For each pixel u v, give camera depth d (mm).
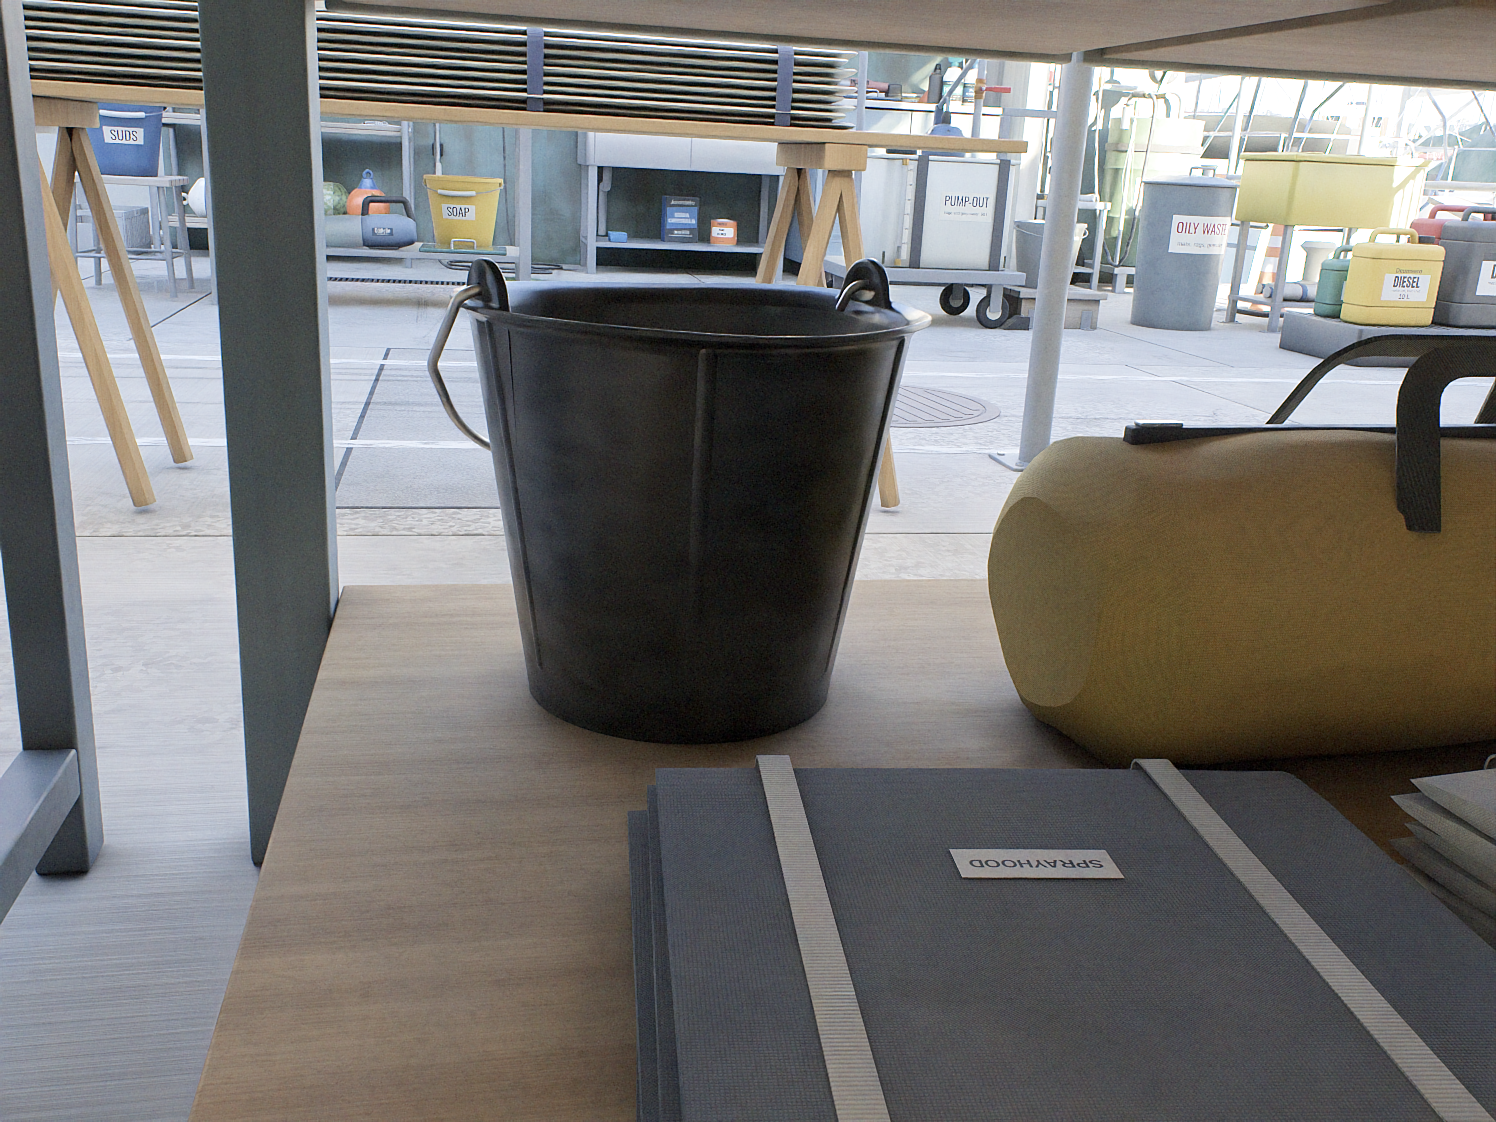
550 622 852
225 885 1070
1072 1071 449
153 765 1264
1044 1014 478
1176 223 5259
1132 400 3631
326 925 638
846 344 765
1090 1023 475
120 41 1910
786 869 565
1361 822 798
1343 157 5262
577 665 849
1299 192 5272
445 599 1100
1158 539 777
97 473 2304
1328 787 842
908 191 4880
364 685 919
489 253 4717
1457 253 4610
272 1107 518
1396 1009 494
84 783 1064
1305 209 5297
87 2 1941
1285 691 807
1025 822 620
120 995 930
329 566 1046
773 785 640
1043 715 880
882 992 486
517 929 643
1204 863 592
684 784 643
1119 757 829
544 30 2021
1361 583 796
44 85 1875
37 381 965
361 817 741
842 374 782
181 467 2375
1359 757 889
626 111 2062
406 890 671
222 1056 545
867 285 954
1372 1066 461
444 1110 521
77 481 2246
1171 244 5288
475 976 605
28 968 955
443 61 1990
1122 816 631
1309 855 604
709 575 803
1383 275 4527
